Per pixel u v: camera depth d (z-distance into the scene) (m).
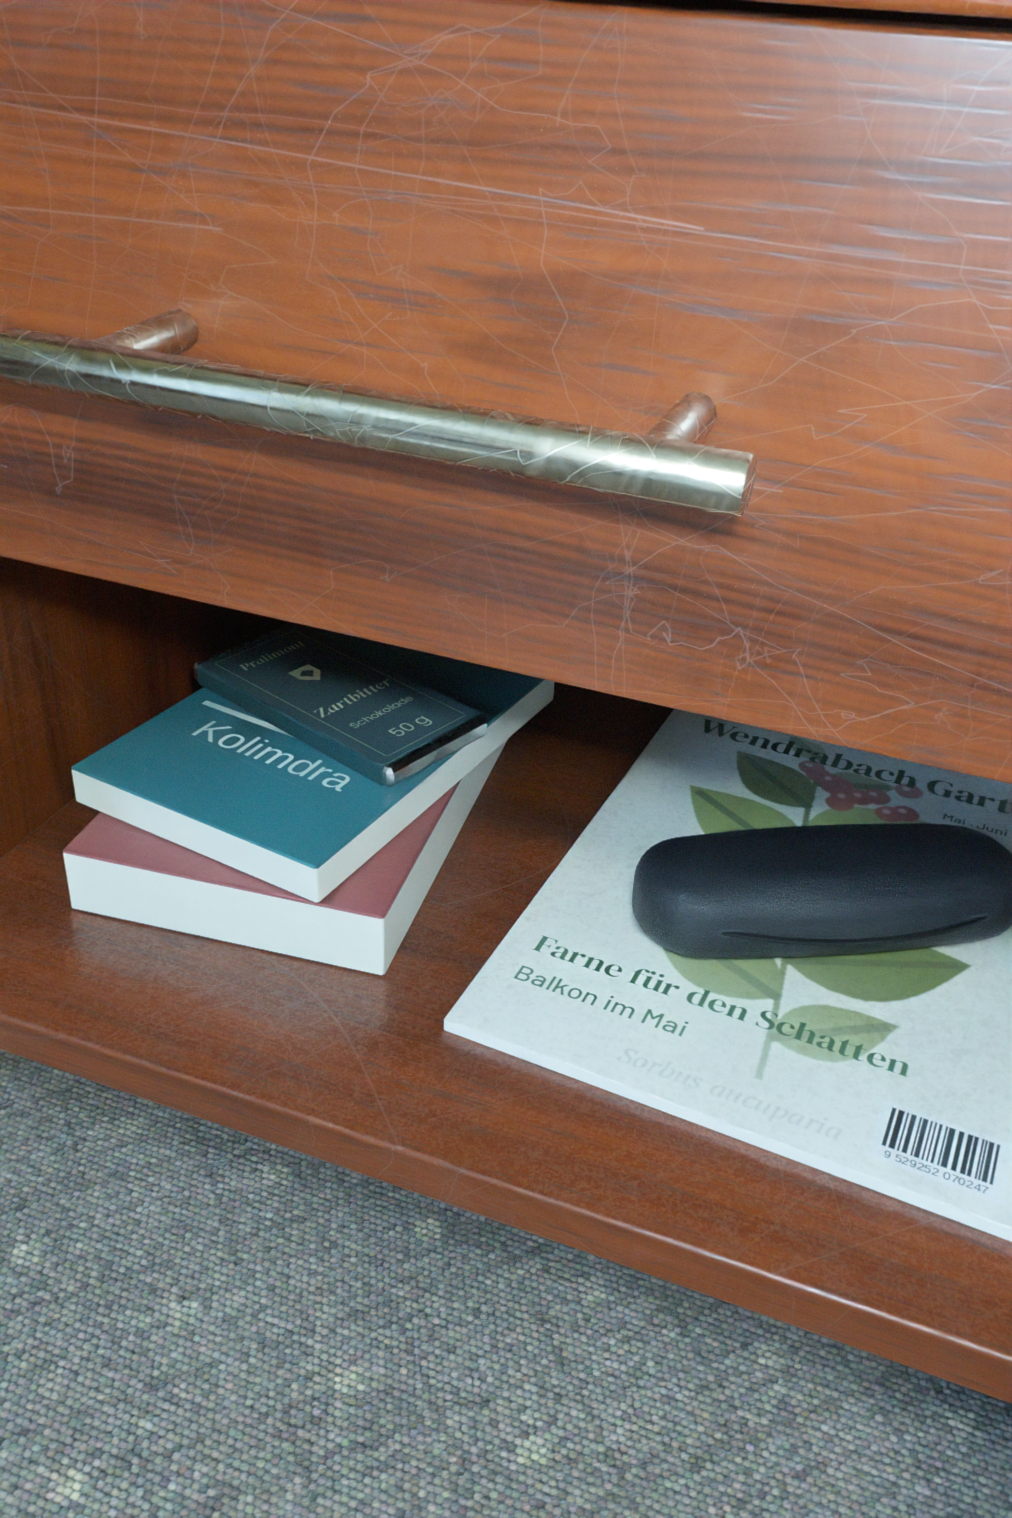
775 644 0.310
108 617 0.609
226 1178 0.673
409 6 0.271
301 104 0.288
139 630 0.635
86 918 0.544
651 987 0.516
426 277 0.297
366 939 0.514
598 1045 0.488
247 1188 0.668
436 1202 0.666
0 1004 0.500
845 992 0.519
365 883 0.523
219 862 0.530
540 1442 0.566
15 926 0.537
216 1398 0.575
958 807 0.633
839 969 0.530
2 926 0.537
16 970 0.516
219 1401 0.574
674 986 0.517
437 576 0.334
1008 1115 0.469
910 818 0.623
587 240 0.280
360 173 0.291
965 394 0.269
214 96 0.294
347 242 0.300
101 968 0.519
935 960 0.538
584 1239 0.439
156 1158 0.681
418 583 0.337
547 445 0.259
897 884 0.516
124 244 0.320
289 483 0.336
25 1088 0.717
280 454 0.333
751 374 0.282
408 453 0.272
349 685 0.597
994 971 0.534
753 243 0.269
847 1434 0.576
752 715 0.322
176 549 0.359
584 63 0.264
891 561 0.291
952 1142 0.458
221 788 0.542
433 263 0.295
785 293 0.272
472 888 0.572
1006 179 0.248
